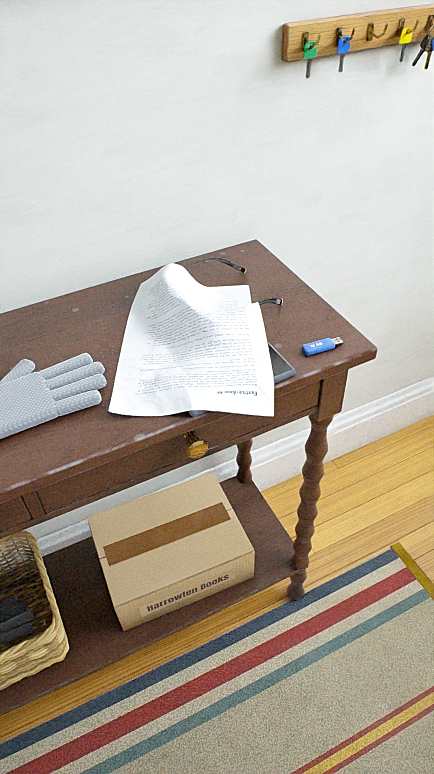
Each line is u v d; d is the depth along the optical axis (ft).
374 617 4.213
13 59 2.218
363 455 5.369
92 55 2.338
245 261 3.083
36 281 2.887
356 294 4.079
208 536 3.778
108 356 2.545
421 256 4.136
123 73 2.438
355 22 2.696
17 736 3.714
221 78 2.645
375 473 5.208
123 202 2.827
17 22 2.143
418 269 4.216
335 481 5.163
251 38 2.585
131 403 2.315
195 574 3.586
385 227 3.776
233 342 2.479
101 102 2.475
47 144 2.486
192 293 2.741
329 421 2.885
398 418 5.420
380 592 4.354
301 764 3.534
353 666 3.962
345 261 3.811
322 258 3.697
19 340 2.659
